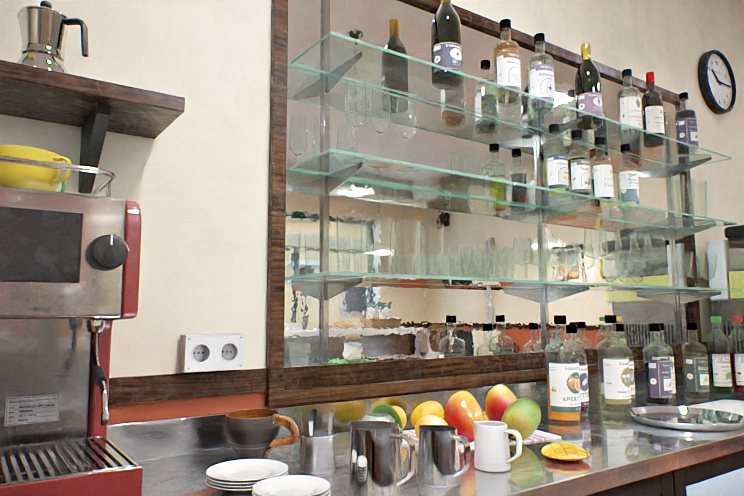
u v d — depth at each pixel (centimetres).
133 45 131.8
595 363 214.5
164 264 131.0
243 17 148.1
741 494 172.8
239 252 141.4
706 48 292.7
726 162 293.2
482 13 199.8
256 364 141.2
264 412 129.8
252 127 146.6
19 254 70.5
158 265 130.3
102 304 75.5
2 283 69.5
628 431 151.2
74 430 90.0
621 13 250.5
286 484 93.4
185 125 136.9
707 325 266.6
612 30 245.2
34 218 71.8
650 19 264.0
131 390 123.3
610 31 244.3
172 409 129.0
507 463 113.3
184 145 136.3
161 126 123.2
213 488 103.0
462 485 104.2
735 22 315.2
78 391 90.8
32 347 87.9
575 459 118.3
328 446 112.9
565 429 154.2
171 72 136.2
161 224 131.5
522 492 100.9
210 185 138.9
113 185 126.5
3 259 69.6
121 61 130.0
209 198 138.5
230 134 143.1
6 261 69.7
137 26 132.7
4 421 85.0
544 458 123.4
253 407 139.7
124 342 124.7
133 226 79.0
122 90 108.2
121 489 68.9
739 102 308.4
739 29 317.3
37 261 71.5
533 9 216.1
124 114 115.8
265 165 147.7
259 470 107.2
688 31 283.6
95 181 124.5
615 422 163.8
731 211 291.1
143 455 122.8
